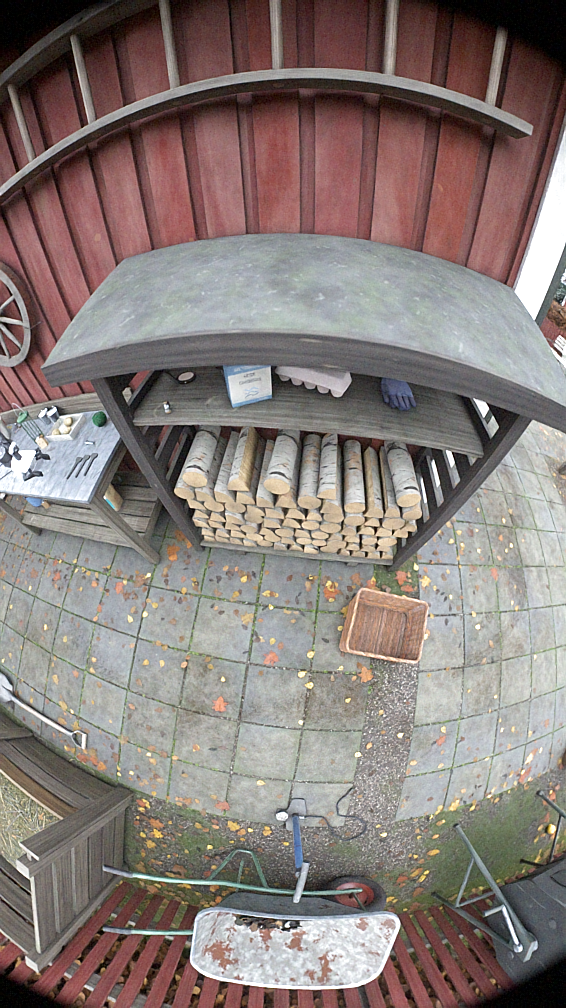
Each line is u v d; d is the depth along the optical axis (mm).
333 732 1172
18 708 1099
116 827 673
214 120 199
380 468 1271
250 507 1248
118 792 850
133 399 837
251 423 795
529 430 2340
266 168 353
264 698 1299
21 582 1634
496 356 387
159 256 568
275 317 430
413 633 1307
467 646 1332
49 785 625
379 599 1411
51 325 826
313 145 276
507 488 1919
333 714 1229
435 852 559
